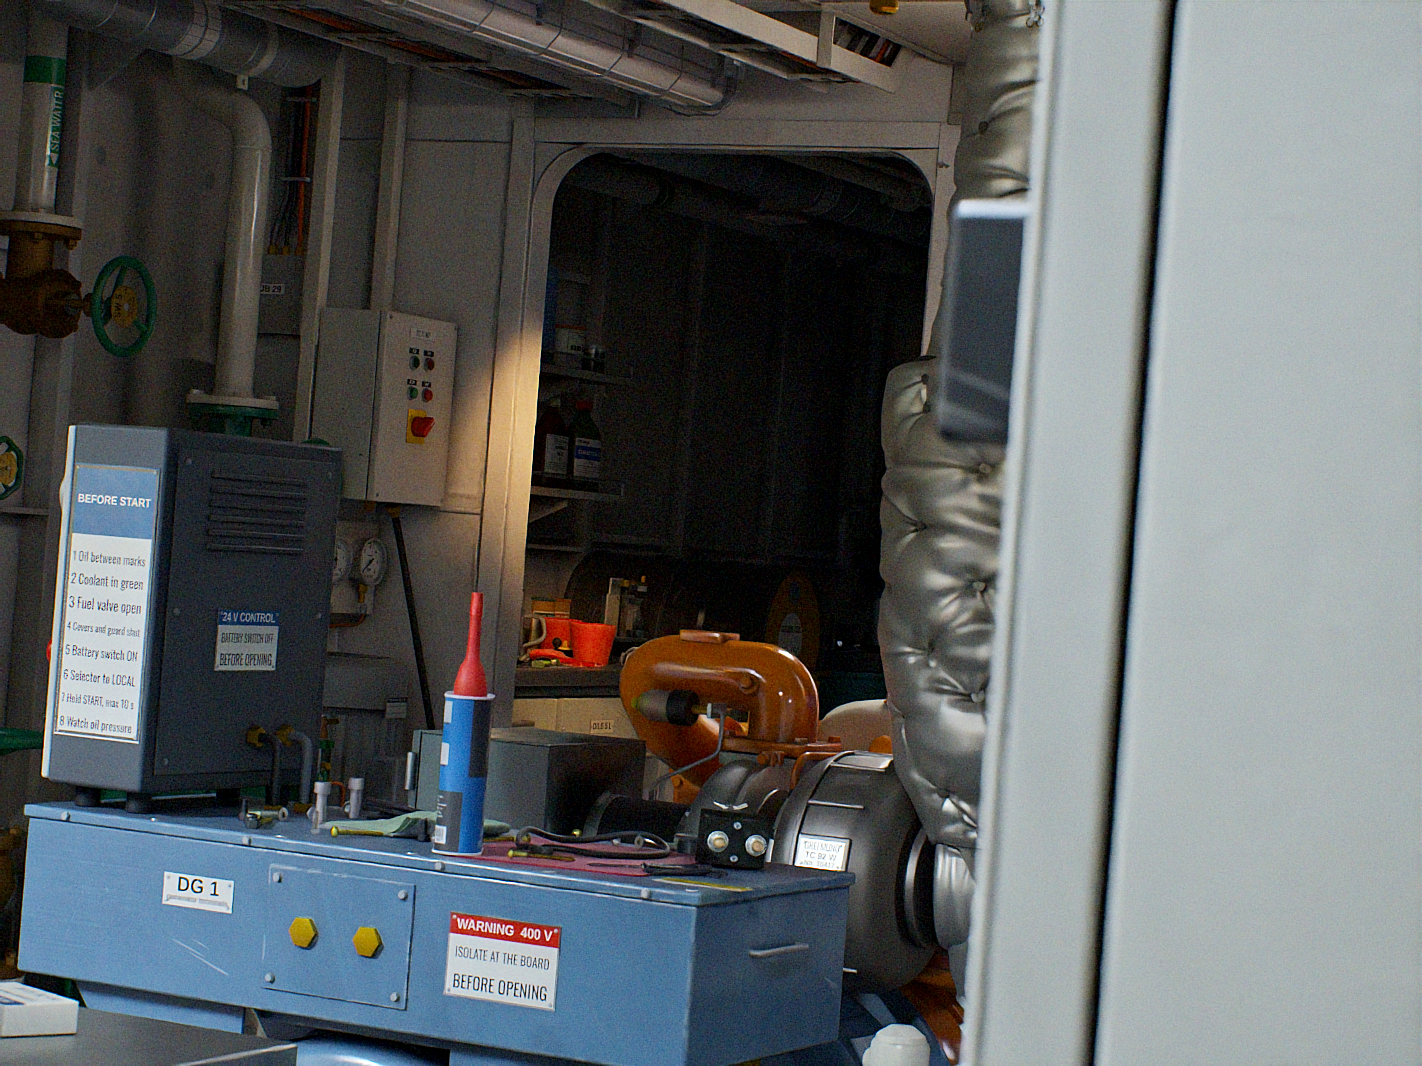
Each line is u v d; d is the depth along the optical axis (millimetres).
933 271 6279
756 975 3363
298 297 6856
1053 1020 460
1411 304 441
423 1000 3368
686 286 8945
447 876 3361
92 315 5983
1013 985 463
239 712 3705
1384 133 444
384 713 6544
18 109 6378
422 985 3369
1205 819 451
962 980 4094
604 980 3274
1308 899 444
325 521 3835
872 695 8619
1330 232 447
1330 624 444
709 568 8266
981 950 465
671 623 8193
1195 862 452
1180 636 454
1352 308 445
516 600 6741
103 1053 2083
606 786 4380
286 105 6967
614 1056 3265
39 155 6132
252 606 3713
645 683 4421
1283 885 446
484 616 6699
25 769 6486
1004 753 466
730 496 9273
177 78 6605
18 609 6509
